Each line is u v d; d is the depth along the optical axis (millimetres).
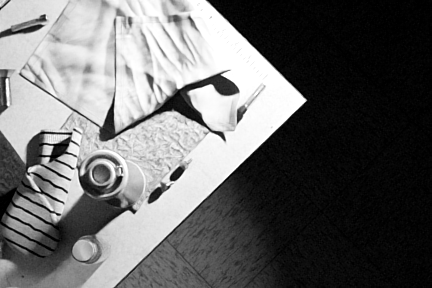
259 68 971
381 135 1723
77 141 942
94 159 813
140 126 963
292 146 1723
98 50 975
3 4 991
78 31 979
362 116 1730
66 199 952
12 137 963
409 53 1747
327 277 1683
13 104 969
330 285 1681
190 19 966
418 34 1753
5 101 953
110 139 961
